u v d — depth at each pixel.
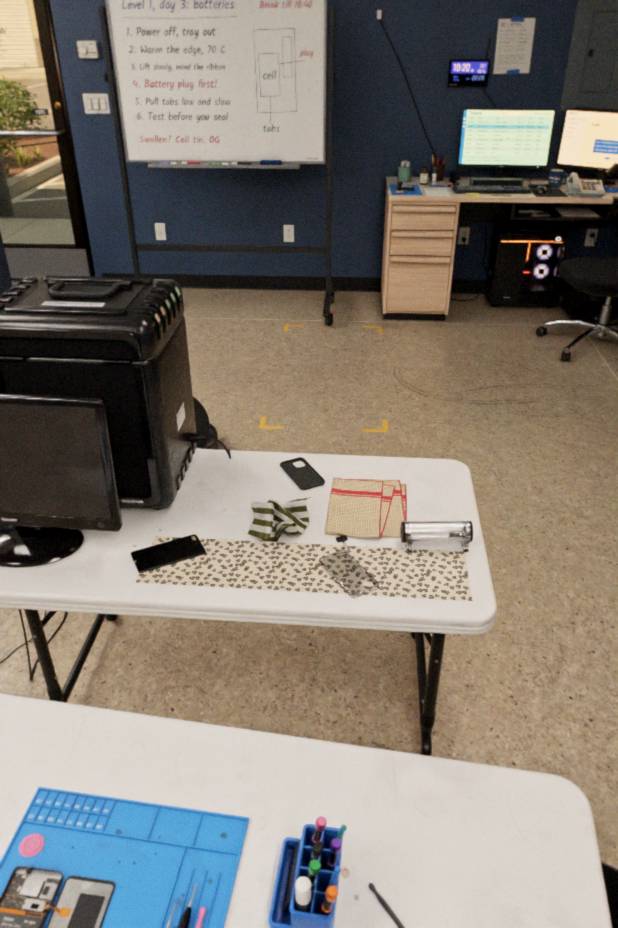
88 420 1.468
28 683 2.123
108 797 1.140
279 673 2.152
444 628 1.496
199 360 4.099
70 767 1.191
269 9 3.835
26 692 2.095
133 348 1.533
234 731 1.250
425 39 4.267
